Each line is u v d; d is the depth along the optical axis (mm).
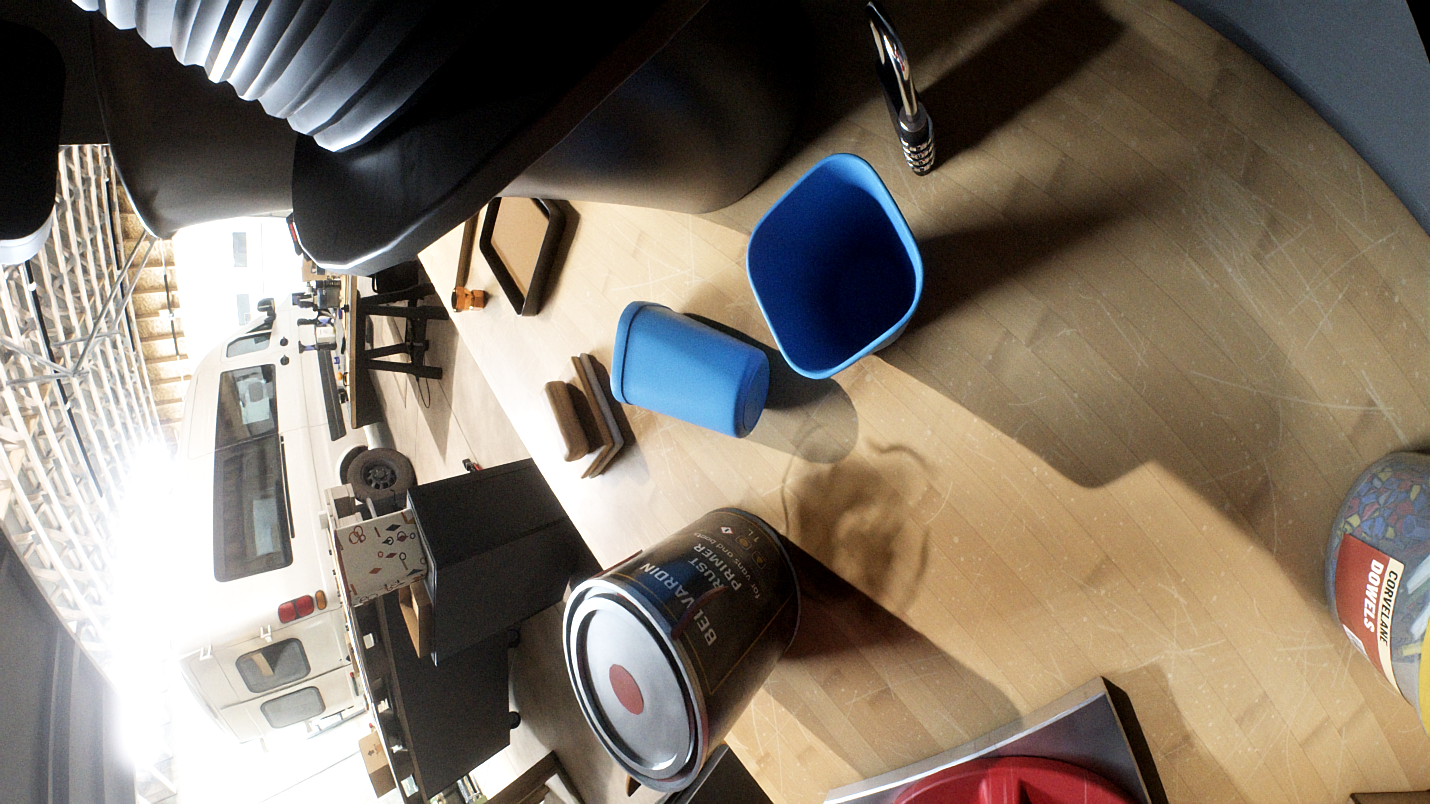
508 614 1691
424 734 2132
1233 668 100
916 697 225
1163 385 123
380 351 2862
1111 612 147
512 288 454
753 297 268
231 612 2176
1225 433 103
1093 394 147
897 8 174
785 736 295
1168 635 126
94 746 720
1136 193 118
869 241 195
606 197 196
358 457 3764
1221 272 96
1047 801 152
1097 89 119
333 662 3030
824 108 215
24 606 503
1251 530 95
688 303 303
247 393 6104
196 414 2919
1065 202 142
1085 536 155
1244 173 80
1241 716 95
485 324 525
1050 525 167
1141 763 132
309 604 2610
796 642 280
